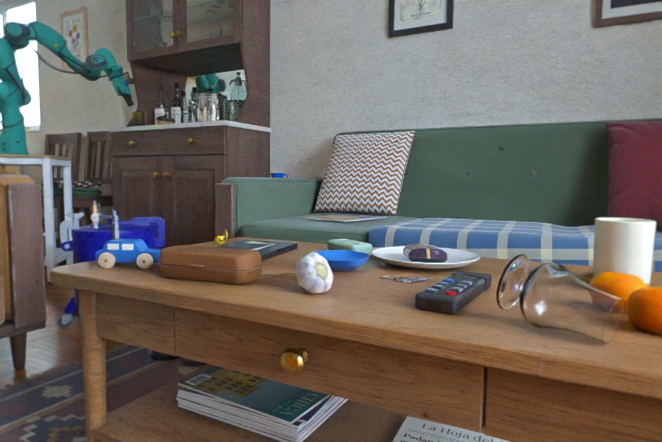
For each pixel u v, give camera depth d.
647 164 1.577
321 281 0.642
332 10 2.517
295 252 1.020
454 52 2.222
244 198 1.803
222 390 0.891
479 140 2.027
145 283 0.707
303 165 2.674
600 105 1.949
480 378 0.510
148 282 0.714
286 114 2.706
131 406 0.916
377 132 2.282
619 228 0.698
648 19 1.832
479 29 2.160
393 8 2.328
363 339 0.523
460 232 1.371
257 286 0.696
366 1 2.419
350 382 0.586
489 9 2.133
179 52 2.705
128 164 2.786
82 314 0.816
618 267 0.703
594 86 1.954
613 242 0.705
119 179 2.835
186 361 1.443
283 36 2.679
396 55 2.361
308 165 2.658
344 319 0.537
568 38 1.988
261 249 0.964
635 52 1.878
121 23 3.330
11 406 1.182
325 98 2.575
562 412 0.475
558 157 1.870
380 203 2.004
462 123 2.227
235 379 0.941
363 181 2.051
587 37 1.954
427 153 2.126
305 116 2.645
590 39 1.949
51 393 1.255
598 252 0.728
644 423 0.442
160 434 0.817
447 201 2.069
